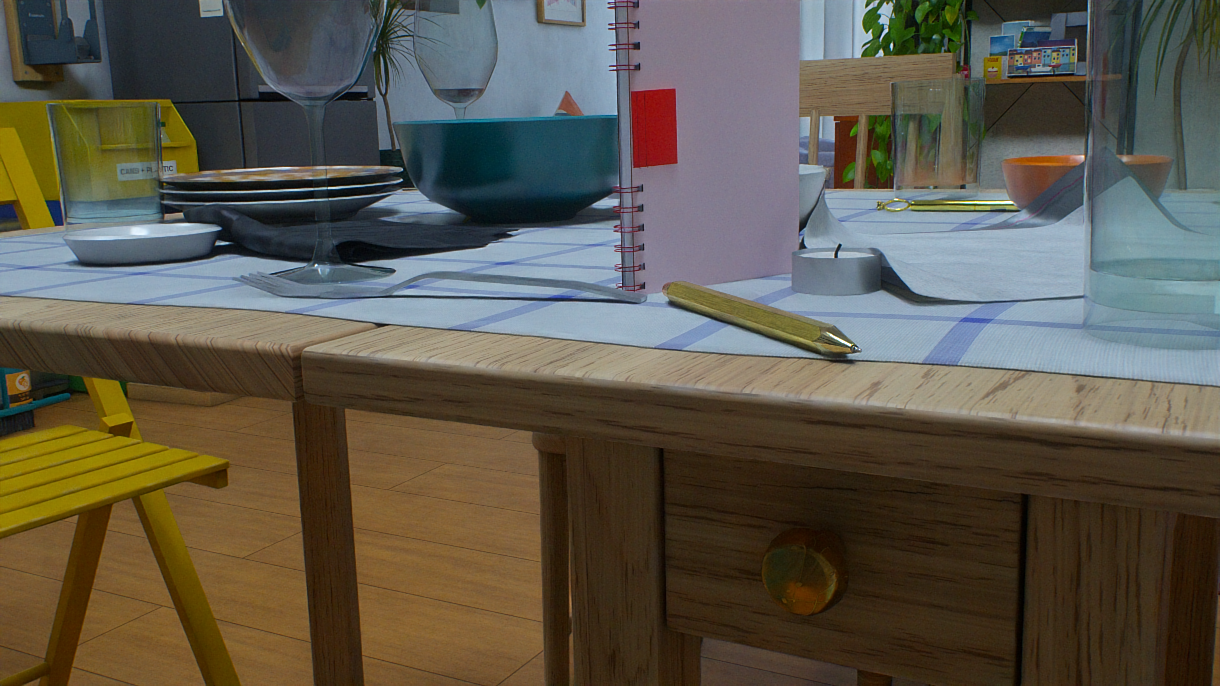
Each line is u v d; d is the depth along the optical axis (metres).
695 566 0.441
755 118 0.554
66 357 0.498
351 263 0.674
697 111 0.532
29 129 3.588
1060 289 0.494
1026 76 4.003
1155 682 0.369
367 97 4.224
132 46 3.965
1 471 1.304
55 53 3.696
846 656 0.418
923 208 0.877
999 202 0.856
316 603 1.006
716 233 0.549
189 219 0.768
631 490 0.446
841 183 4.663
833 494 0.409
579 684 0.475
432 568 2.198
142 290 0.587
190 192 0.912
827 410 0.338
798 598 0.389
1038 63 3.885
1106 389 0.338
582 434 0.381
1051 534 0.374
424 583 2.129
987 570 0.388
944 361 0.376
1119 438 0.302
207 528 2.450
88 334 0.490
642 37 0.508
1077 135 4.146
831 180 6.025
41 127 3.560
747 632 0.436
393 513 2.506
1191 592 0.965
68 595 1.569
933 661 0.403
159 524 1.477
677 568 0.445
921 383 0.352
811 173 0.627
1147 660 0.367
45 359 0.505
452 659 1.831
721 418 0.355
